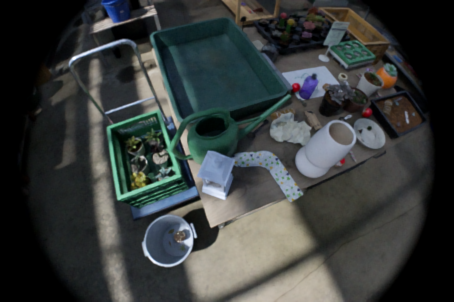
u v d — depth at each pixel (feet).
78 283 3.704
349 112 2.878
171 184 3.618
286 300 3.736
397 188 4.865
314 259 4.106
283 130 2.676
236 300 3.740
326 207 4.640
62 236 4.155
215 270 4.001
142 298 3.692
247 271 4.001
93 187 4.750
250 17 7.327
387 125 2.654
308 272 3.984
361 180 4.967
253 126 2.321
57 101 6.091
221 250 4.187
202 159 2.206
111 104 5.991
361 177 5.006
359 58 3.175
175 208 4.578
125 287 3.768
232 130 2.048
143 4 9.247
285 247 4.227
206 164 1.756
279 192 2.294
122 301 3.632
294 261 4.093
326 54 3.530
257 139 2.619
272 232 4.373
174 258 3.900
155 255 3.551
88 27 8.388
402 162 5.238
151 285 3.820
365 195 4.779
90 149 5.244
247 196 2.266
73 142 5.339
